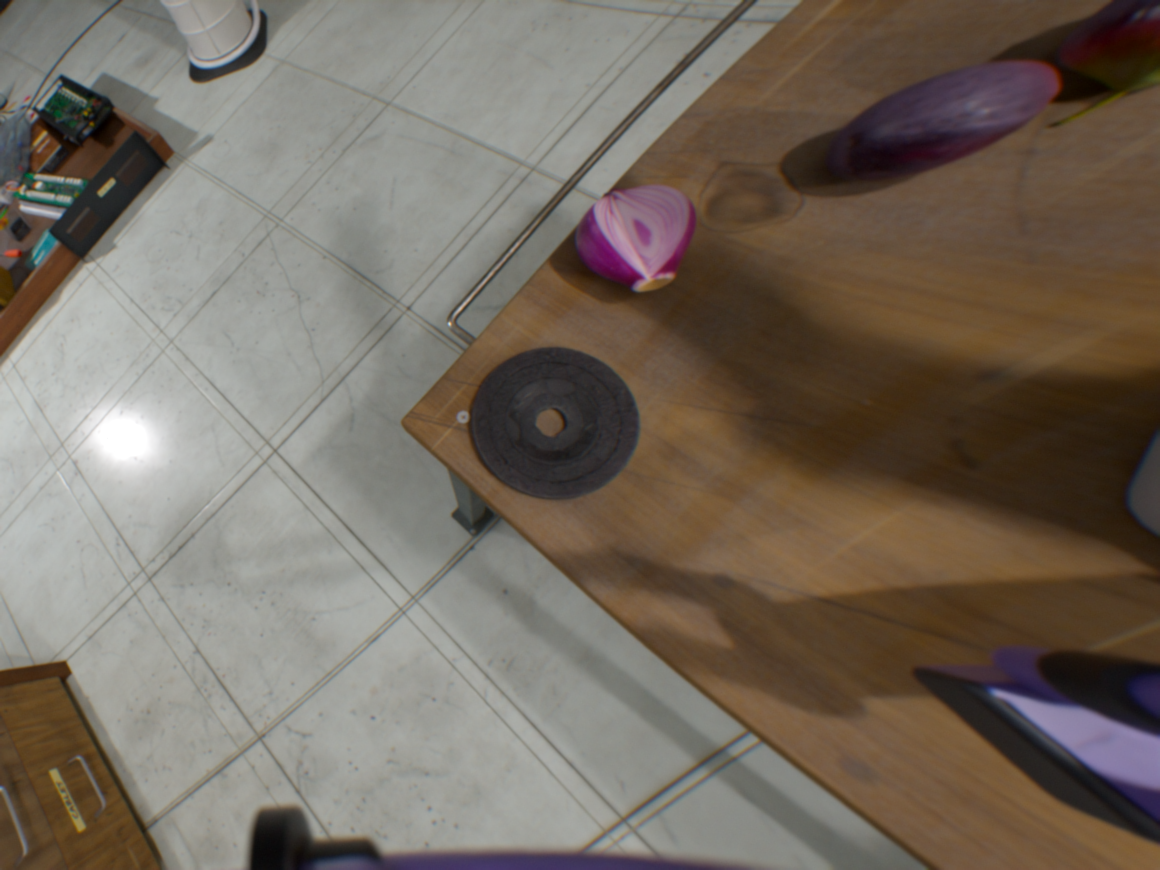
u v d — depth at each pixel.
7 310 1.911
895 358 0.291
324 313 1.418
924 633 0.261
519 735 0.933
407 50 1.534
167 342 1.648
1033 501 0.262
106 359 1.752
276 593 1.259
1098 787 0.190
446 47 1.469
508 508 0.366
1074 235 0.284
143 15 2.315
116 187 1.843
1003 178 0.299
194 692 1.279
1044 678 0.188
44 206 2.008
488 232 1.256
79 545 1.585
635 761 0.846
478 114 1.357
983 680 0.203
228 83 1.878
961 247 0.296
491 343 0.405
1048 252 0.285
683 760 0.821
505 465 0.366
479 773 0.944
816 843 0.753
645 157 0.384
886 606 0.268
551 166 1.220
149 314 1.718
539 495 0.349
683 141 0.374
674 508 0.315
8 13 3.108
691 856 0.794
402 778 1.004
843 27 0.352
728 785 0.795
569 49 1.280
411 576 1.124
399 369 1.274
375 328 1.335
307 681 1.160
